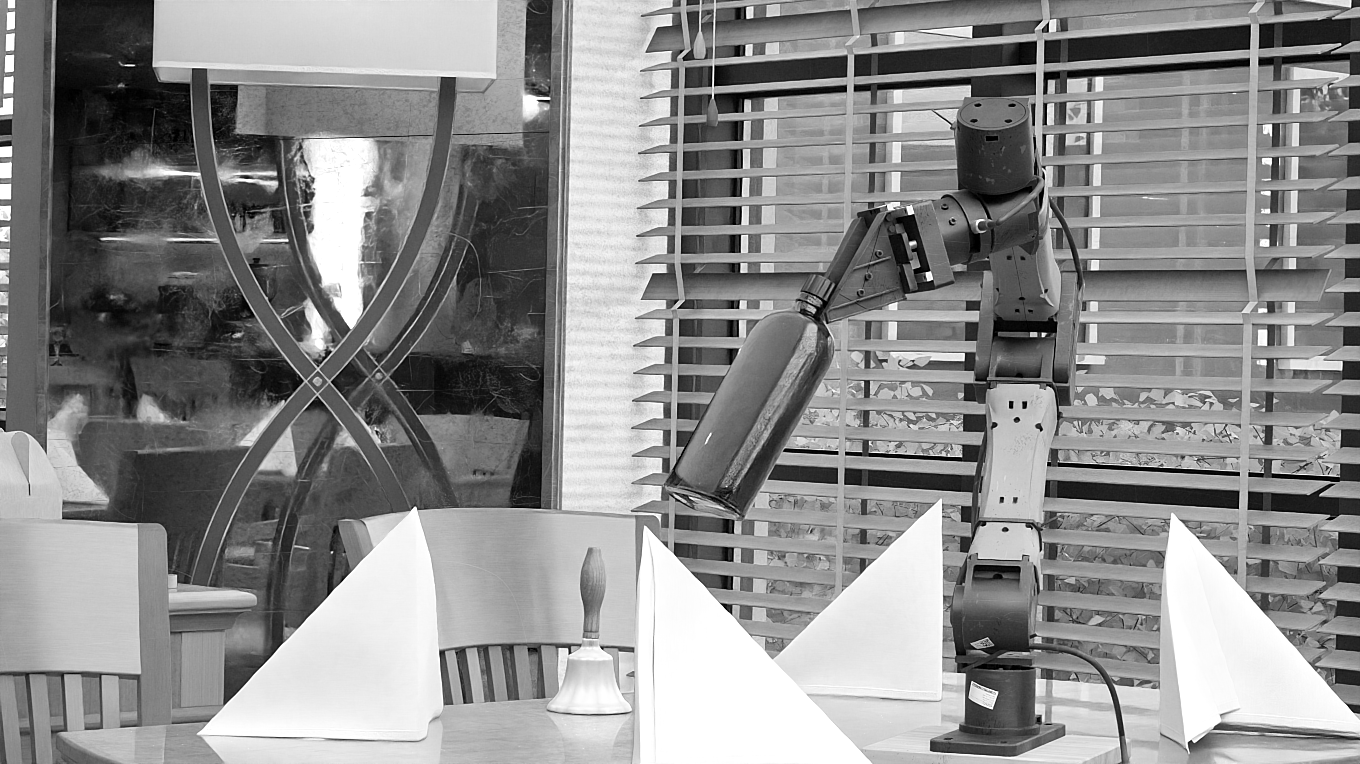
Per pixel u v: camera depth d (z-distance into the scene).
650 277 5.087
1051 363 2.905
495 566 3.882
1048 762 2.692
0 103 5.206
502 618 3.863
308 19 4.530
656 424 5.038
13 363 5.708
